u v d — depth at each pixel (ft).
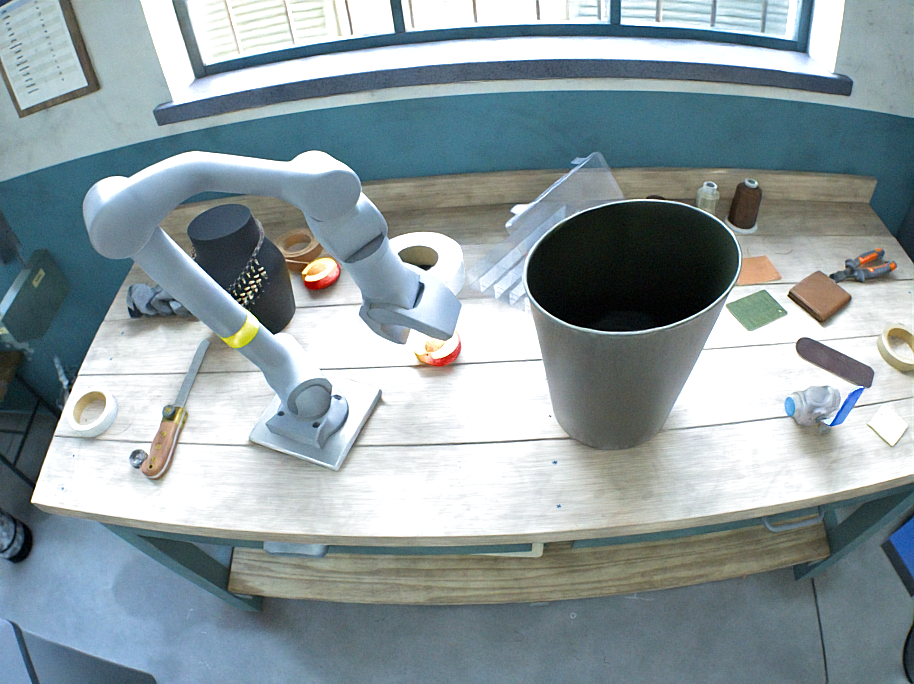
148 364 3.163
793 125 3.335
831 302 2.952
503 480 2.500
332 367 3.036
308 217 2.113
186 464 2.663
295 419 2.655
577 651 4.210
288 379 2.364
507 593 3.964
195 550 3.735
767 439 2.472
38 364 5.571
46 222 3.985
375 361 3.040
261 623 4.564
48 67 2.863
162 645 4.345
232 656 4.309
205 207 3.882
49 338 5.189
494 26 3.329
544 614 4.498
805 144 3.442
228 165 1.712
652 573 3.932
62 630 4.338
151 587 4.800
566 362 2.026
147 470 2.545
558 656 4.199
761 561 3.831
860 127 3.257
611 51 3.102
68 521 5.325
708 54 3.080
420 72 3.122
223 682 4.108
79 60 2.873
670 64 3.005
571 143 3.595
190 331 3.323
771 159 3.575
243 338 2.139
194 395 2.972
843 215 3.604
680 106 3.325
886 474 2.207
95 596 4.678
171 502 2.509
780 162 3.586
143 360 3.189
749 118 3.339
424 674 4.181
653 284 2.505
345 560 4.250
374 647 4.386
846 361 2.704
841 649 3.670
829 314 2.902
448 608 4.621
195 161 1.630
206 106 3.228
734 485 2.335
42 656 2.657
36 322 4.051
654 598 4.464
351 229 2.132
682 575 3.878
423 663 4.257
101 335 3.382
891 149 3.353
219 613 4.628
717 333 2.958
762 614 4.144
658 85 3.221
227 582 4.121
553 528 2.313
